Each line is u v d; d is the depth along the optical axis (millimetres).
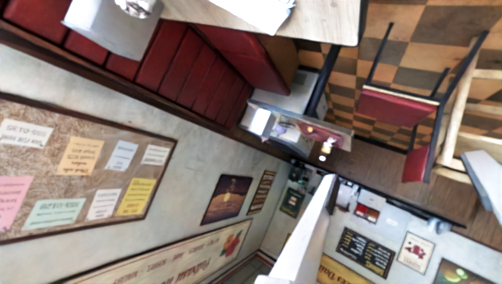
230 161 2625
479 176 93
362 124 3483
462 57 1379
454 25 1192
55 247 1262
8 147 951
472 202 3388
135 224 1694
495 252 3694
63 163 1131
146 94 1305
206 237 2729
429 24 1239
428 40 1348
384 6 1236
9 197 1011
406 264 4053
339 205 4673
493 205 84
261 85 2017
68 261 1354
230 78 1884
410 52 1502
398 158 3856
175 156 1815
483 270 3705
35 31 843
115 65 1100
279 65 1731
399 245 4154
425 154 1169
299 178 5110
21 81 926
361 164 4055
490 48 1252
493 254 3697
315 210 124
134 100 1350
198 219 2451
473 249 3787
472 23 1148
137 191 1584
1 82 885
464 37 1240
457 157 3194
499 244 3694
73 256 1368
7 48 870
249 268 4582
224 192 2732
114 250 1611
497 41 1197
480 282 3684
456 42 1290
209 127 2063
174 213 2054
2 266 1099
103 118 1232
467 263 3783
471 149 1326
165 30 1239
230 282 3887
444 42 1319
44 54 951
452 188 3507
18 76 915
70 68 1036
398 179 3789
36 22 836
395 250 4162
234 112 2144
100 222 1421
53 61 981
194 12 572
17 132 955
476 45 1161
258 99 2449
